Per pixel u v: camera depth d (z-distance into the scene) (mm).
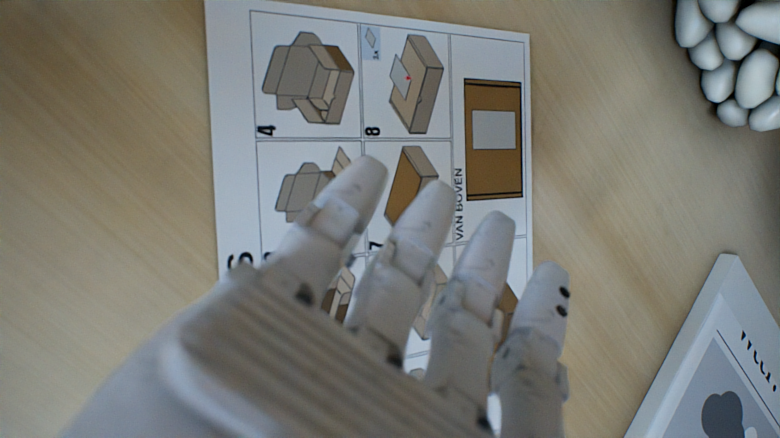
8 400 189
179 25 210
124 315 206
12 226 187
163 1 207
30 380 192
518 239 300
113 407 50
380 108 254
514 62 292
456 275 156
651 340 365
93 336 201
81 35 194
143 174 207
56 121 192
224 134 220
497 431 299
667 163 364
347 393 60
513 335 152
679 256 375
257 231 228
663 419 355
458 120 276
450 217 163
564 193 317
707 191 388
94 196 199
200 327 53
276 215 232
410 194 264
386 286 128
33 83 188
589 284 332
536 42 301
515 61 293
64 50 192
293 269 112
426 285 139
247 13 222
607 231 337
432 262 151
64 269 196
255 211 227
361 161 155
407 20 259
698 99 377
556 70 309
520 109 296
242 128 223
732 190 404
